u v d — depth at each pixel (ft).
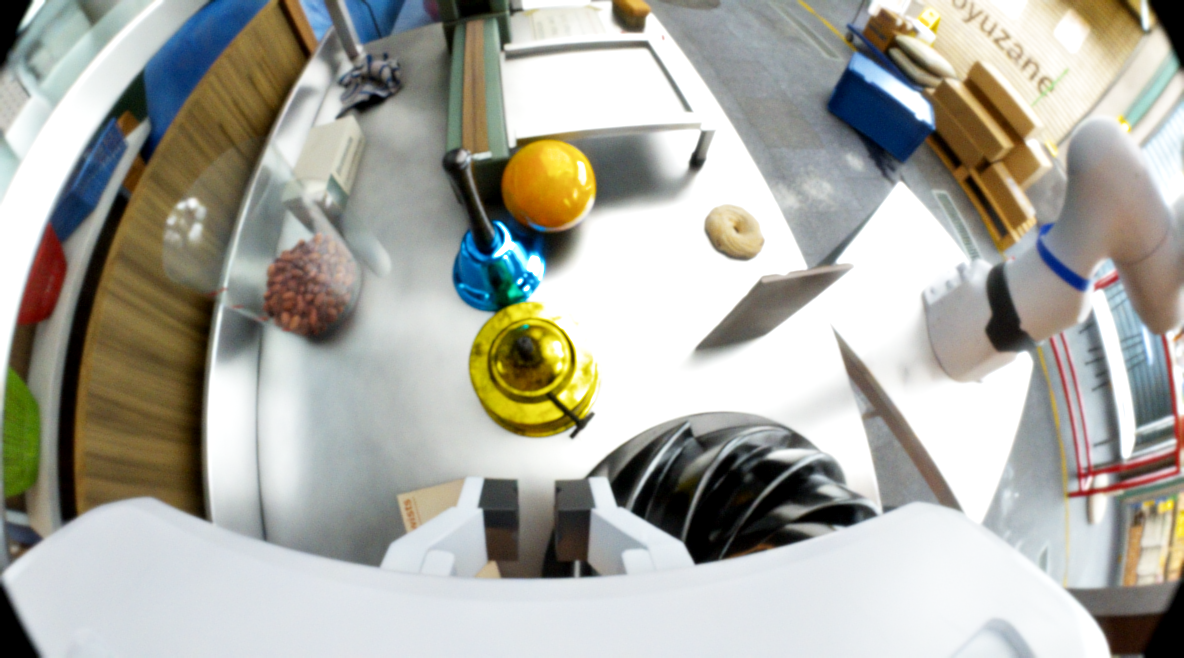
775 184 4.795
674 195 1.127
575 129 0.921
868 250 1.416
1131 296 0.329
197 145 0.763
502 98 1.025
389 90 1.298
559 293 0.993
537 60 1.094
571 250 1.041
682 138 1.227
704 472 0.594
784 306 0.742
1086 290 0.505
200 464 0.706
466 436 0.853
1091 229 0.422
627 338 0.955
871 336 1.265
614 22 1.557
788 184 4.816
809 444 0.845
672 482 0.647
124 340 0.489
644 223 1.083
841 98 5.248
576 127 0.923
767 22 7.018
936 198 5.102
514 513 0.269
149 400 0.557
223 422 0.680
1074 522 2.685
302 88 1.137
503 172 0.972
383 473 0.807
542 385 0.741
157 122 1.465
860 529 0.192
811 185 4.851
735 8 7.181
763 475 0.582
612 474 0.815
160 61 1.163
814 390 0.919
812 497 0.552
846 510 0.579
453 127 0.966
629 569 0.204
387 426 0.849
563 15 1.572
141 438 0.497
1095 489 2.209
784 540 0.552
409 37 1.514
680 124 0.960
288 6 1.082
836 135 5.390
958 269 1.245
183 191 0.727
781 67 6.111
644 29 1.539
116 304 0.464
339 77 1.397
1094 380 3.864
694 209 1.111
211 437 0.622
